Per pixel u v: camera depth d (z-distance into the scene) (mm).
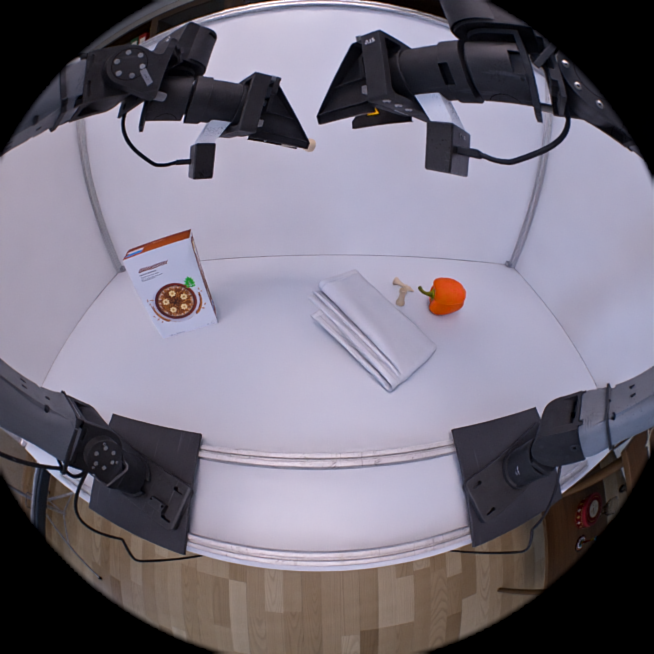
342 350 441
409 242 665
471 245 660
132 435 271
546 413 180
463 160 148
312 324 490
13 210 178
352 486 267
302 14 227
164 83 121
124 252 646
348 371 407
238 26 236
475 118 395
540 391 340
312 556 181
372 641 222
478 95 103
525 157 101
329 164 520
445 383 381
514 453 223
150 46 207
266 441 315
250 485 265
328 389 382
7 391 58
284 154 500
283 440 318
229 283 598
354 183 554
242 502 245
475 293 569
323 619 345
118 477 156
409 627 259
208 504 236
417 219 615
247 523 223
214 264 672
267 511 239
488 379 378
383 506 243
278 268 644
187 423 326
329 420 342
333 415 348
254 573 507
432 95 122
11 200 159
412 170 521
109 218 553
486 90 88
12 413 58
